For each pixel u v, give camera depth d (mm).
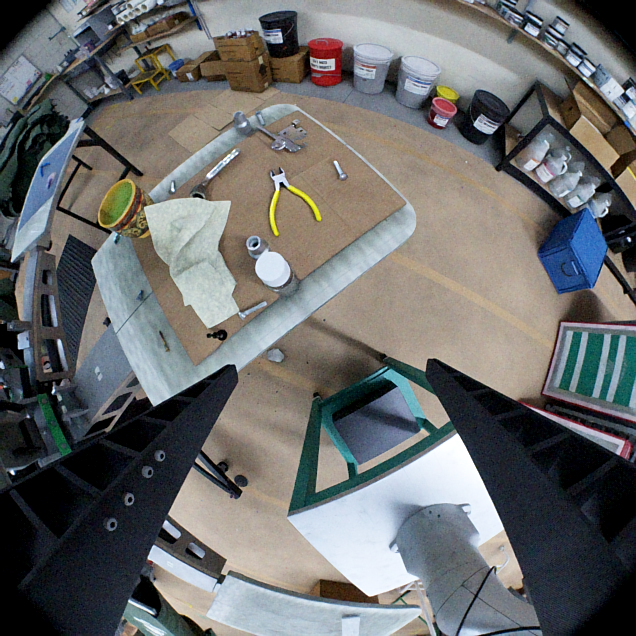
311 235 320
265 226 324
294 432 1182
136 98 1500
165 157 1360
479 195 1221
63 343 531
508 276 1178
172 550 352
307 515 320
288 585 1082
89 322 1299
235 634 996
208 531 1149
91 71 1100
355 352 1196
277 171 330
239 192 331
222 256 324
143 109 1458
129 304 333
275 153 333
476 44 638
